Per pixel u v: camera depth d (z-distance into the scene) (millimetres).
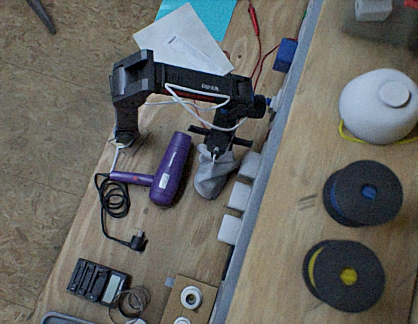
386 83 472
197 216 1076
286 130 516
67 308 1027
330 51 542
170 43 1198
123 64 742
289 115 522
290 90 902
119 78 744
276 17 1215
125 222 1075
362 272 421
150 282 1038
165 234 1066
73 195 1982
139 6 2228
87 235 1069
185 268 1044
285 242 483
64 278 1044
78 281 1022
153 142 1127
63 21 2213
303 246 481
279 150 510
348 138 510
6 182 2003
